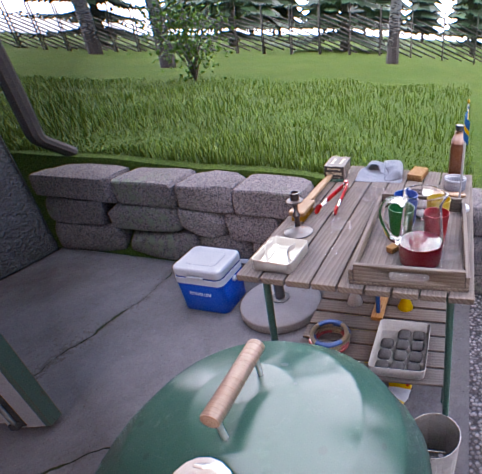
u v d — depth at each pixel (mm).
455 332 1842
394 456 478
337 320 1390
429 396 1495
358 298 1567
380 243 1133
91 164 2093
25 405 1107
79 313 1676
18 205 1899
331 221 1252
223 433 391
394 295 952
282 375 492
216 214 1999
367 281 957
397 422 531
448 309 1015
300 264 1020
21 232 1924
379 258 1061
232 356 531
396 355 1311
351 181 1575
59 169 1993
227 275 1756
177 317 1736
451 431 1140
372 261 1045
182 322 1711
